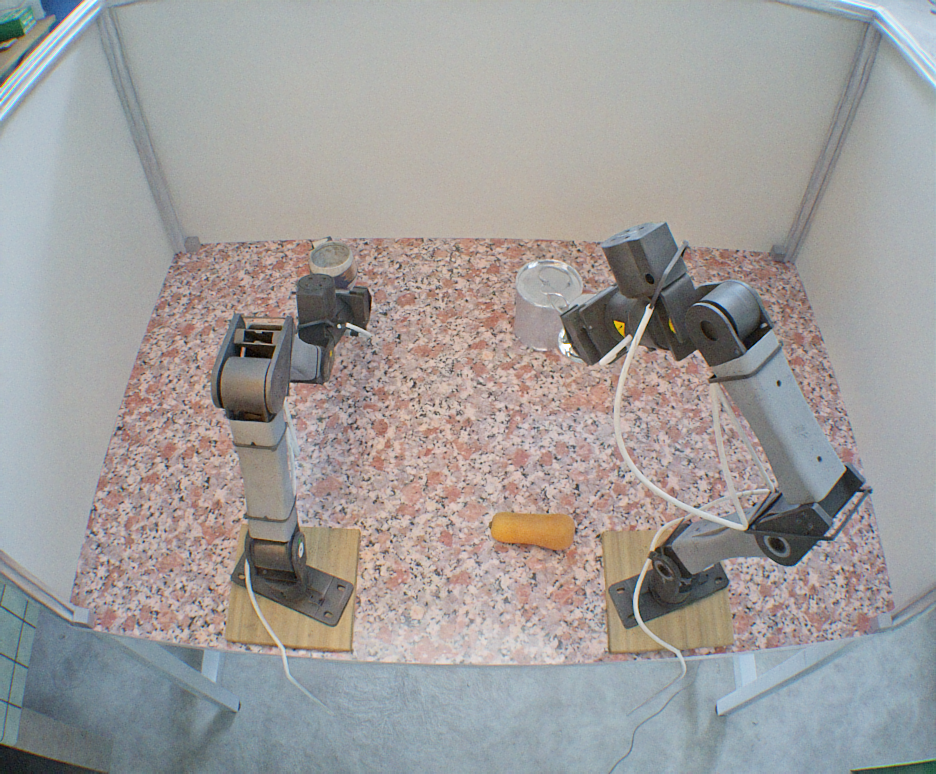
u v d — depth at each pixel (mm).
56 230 972
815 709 1697
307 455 1188
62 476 1018
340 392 1264
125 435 1204
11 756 1544
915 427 993
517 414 1239
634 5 1028
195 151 1284
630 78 1154
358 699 1754
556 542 1053
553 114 1230
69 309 1036
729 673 1782
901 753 1580
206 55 1101
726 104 1183
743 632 1003
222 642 991
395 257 1463
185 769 1602
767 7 998
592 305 773
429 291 1407
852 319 1217
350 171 1346
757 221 1423
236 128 1245
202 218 1436
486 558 1084
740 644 991
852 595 1027
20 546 876
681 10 1027
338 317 1143
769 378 620
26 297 900
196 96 1174
